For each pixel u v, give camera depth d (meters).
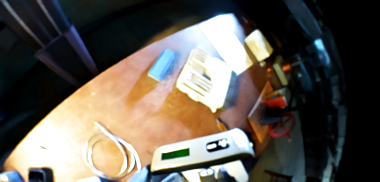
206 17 1.714
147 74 0.448
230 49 0.522
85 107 0.404
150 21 1.545
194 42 0.500
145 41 1.474
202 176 0.162
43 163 0.346
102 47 1.398
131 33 1.475
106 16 1.376
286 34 1.377
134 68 0.446
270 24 1.715
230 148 0.125
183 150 0.157
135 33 1.481
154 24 1.542
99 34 1.425
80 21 1.176
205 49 0.501
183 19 1.627
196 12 1.705
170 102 0.441
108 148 0.392
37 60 1.146
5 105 1.079
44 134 0.366
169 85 0.451
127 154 0.396
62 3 0.783
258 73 0.532
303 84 0.575
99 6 1.150
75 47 0.584
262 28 1.884
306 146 1.555
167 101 0.440
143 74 0.447
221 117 0.456
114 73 0.435
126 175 0.384
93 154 0.382
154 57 0.463
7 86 0.947
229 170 0.327
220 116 0.457
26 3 0.180
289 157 1.528
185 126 0.434
